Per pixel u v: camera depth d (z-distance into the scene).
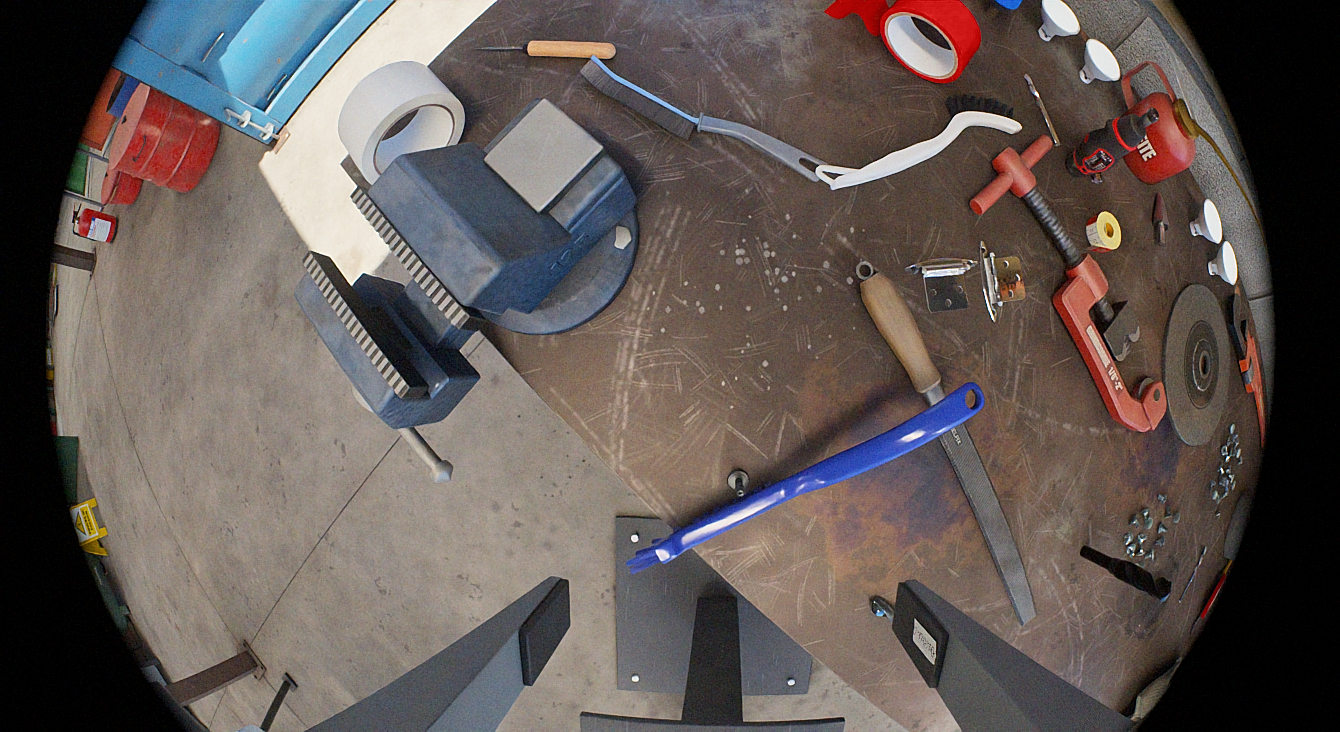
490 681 0.081
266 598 1.418
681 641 1.251
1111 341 0.356
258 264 1.482
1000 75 0.406
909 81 0.417
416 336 0.355
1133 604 0.353
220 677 1.164
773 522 0.409
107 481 1.617
